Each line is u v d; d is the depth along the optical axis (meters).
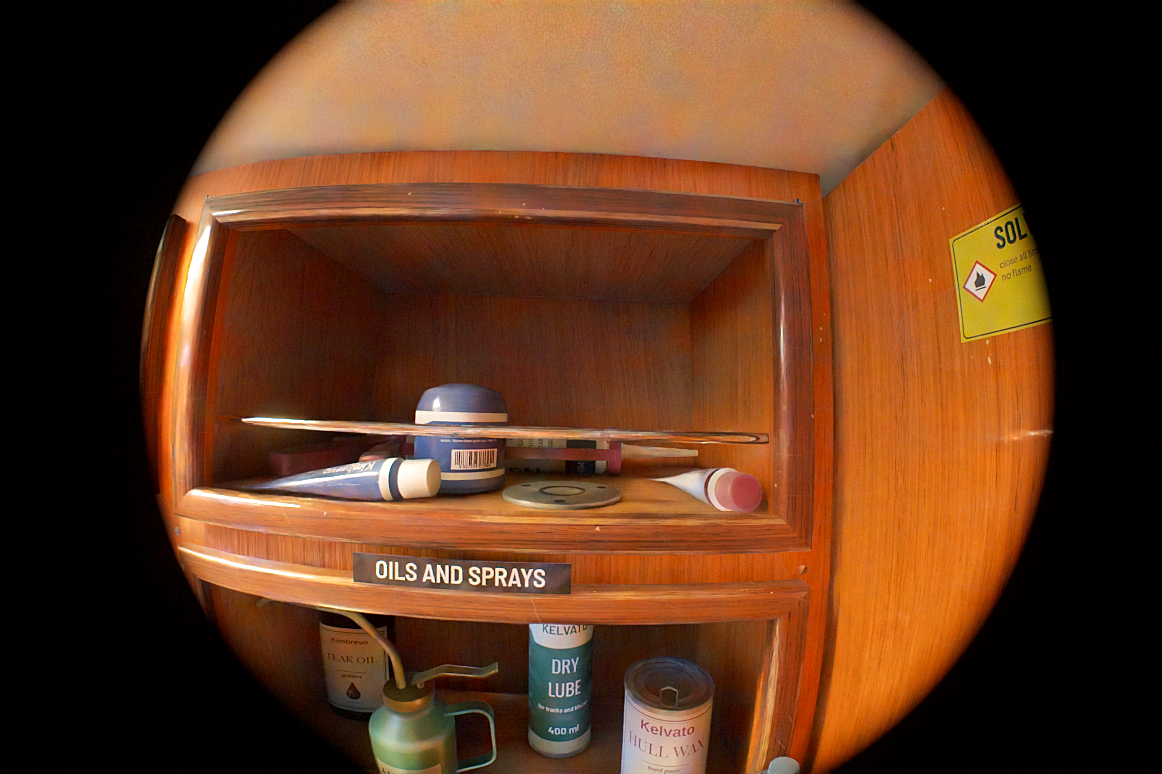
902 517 0.192
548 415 0.535
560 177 0.260
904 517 0.191
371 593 0.219
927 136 0.172
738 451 0.383
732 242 0.369
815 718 0.239
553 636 0.347
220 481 0.275
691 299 0.559
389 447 0.342
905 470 0.193
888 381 0.209
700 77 0.197
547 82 0.204
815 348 0.258
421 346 0.547
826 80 0.188
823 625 0.242
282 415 0.353
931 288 0.179
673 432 0.263
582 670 0.352
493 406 0.323
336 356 0.443
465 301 0.563
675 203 0.247
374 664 0.357
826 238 0.270
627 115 0.230
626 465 0.527
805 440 0.238
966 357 0.158
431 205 0.241
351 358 0.475
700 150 0.260
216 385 0.248
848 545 0.235
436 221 0.253
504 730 0.370
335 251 0.403
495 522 0.227
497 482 0.324
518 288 0.530
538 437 0.258
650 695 0.301
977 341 0.152
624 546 0.228
